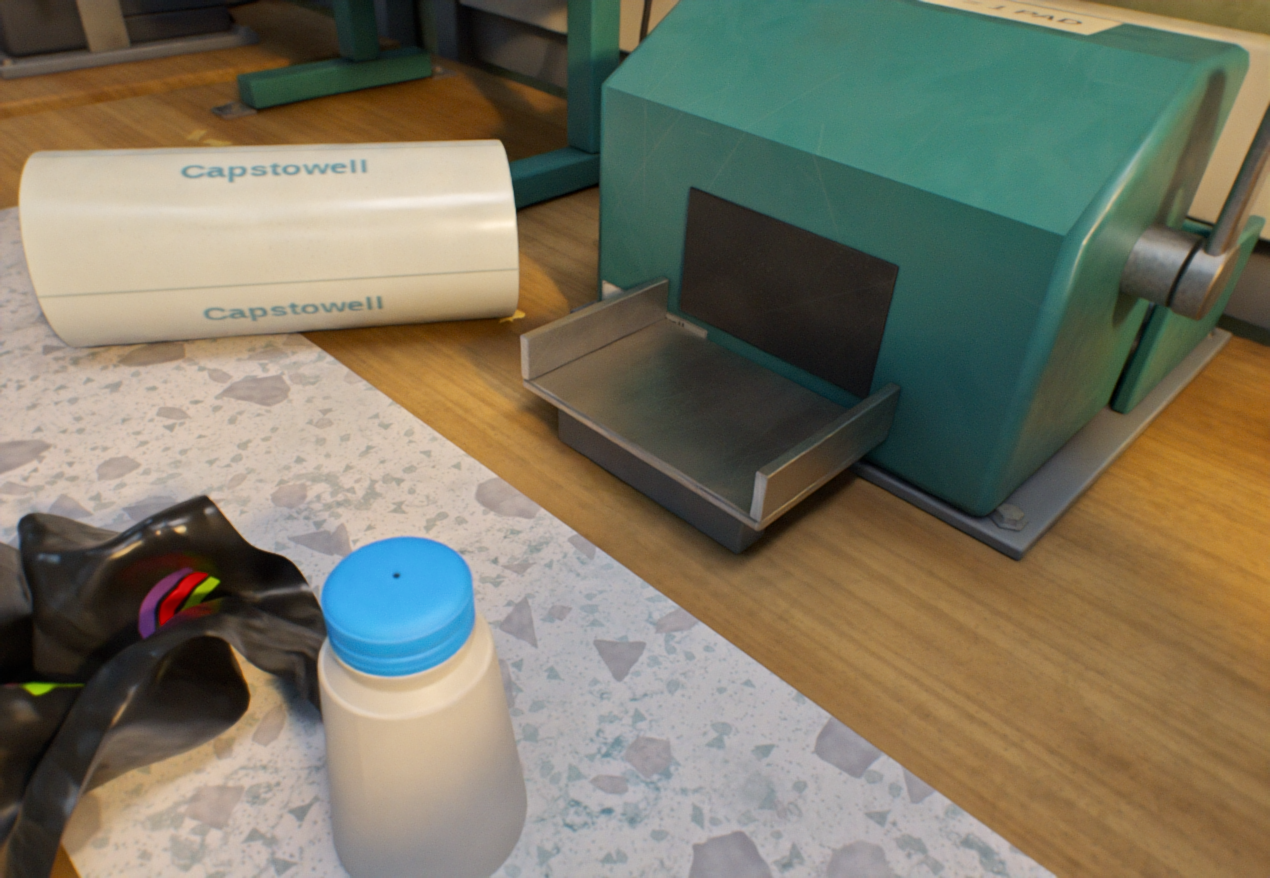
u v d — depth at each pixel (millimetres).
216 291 480
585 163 736
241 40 1060
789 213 426
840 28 436
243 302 488
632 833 301
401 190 492
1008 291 367
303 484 435
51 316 468
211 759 315
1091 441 484
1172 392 528
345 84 921
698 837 301
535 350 446
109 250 458
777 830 304
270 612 340
